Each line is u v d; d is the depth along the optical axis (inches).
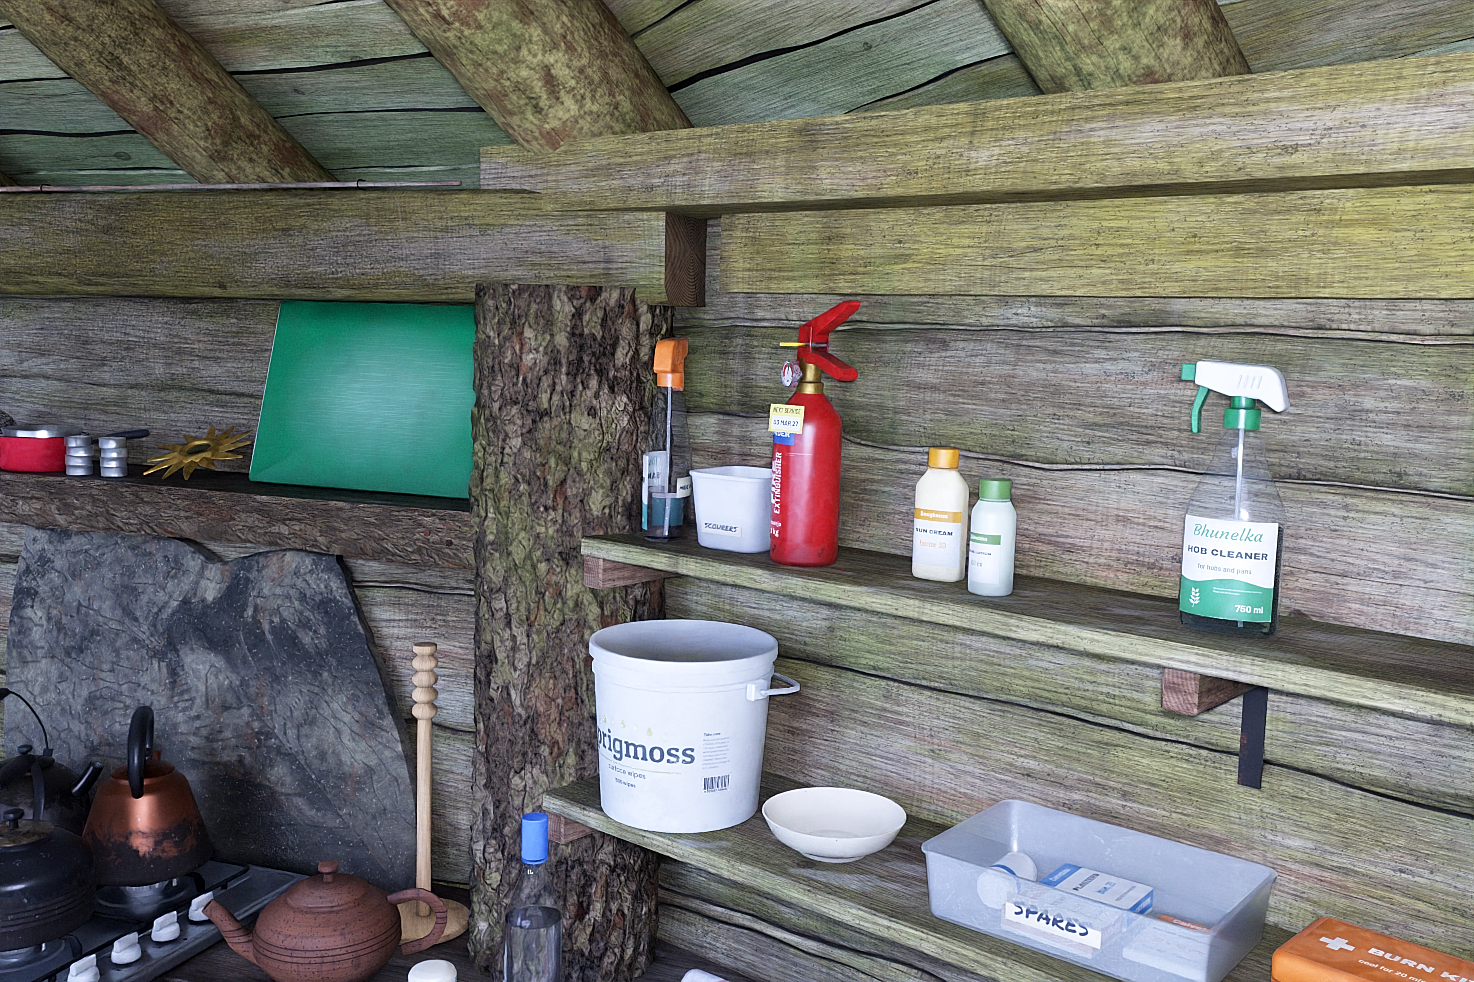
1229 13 56.93
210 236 79.48
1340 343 54.52
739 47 71.59
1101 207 56.39
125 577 92.40
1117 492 60.70
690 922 79.94
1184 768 59.80
